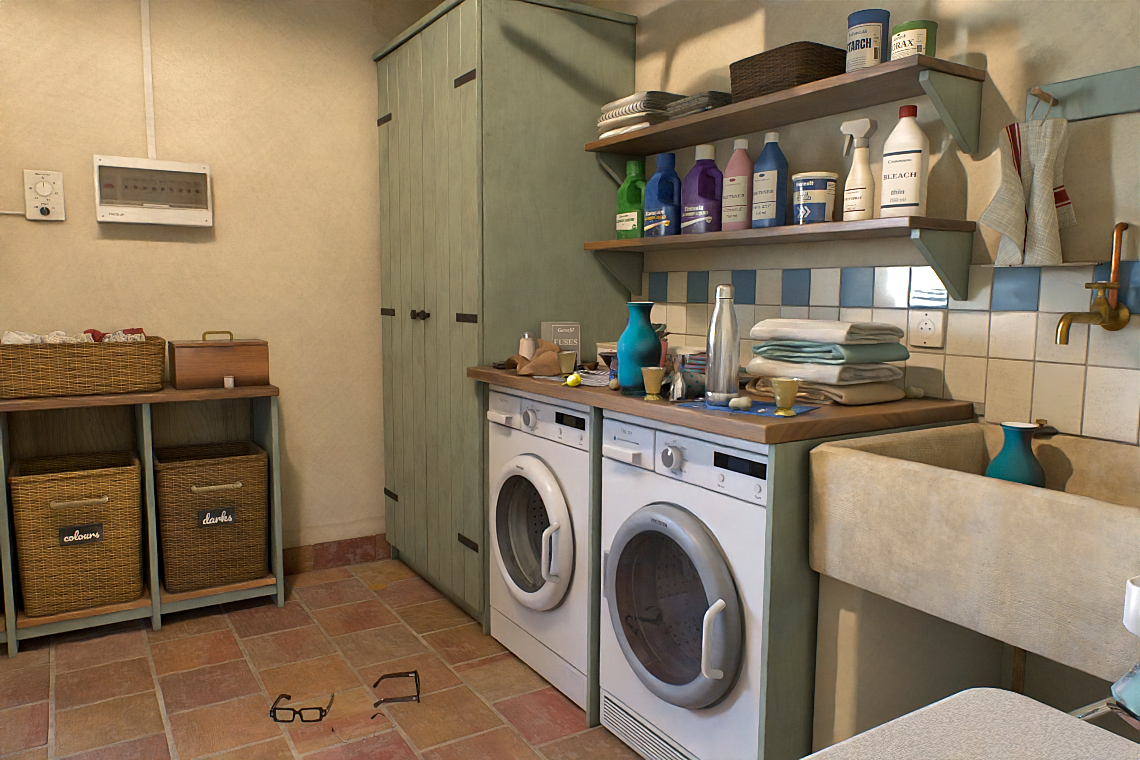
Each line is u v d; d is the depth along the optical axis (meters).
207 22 2.940
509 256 2.626
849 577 1.468
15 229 2.702
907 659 1.609
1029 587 1.189
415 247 3.007
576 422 2.153
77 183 2.780
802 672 1.608
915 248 1.934
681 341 2.667
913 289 1.933
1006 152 1.633
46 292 2.764
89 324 2.840
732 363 1.698
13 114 2.668
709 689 1.694
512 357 2.385
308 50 3.131
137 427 2.876
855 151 1.888
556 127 2.670
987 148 1.773
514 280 2.644
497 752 2.035
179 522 2.751
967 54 1.800
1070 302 1.635
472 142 2.556
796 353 1.844
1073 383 1.638
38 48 2.686
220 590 2.835
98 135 2.798
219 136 2.998
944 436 1.692
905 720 0.504
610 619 2.074
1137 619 0.521
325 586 3.160
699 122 2.216
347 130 3.239
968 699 0.531
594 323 2.825
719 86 2.467
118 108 2.821
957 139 1.767
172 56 2.892
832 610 1.564
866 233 1.868
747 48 2.361
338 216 3.254
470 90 2.548
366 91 3.263
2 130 2.657
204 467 2.771
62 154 2.750
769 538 1.529
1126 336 1.552
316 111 3.169
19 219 2.705
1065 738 0.485
